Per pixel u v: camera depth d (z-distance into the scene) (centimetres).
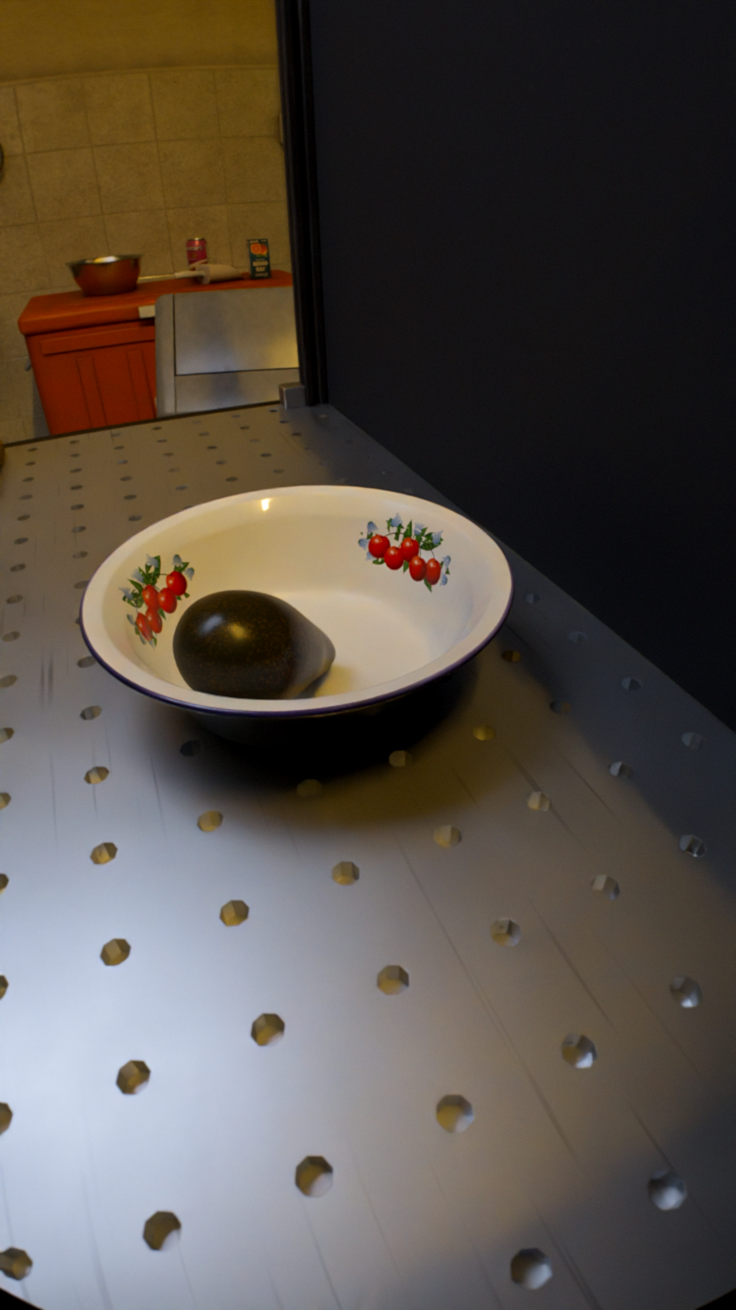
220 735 33.8
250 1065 21.6
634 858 28.2
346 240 66.9
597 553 41.8
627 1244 16.6
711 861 27.9
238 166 195.9
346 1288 16.1
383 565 44.7
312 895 27.2
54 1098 20.5
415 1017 23.0
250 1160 19.1
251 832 29.9
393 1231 17.4
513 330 44.2
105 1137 19.5
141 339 164.1
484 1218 17.6
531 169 37.8
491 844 29.1
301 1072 21.4
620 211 32.4
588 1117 19.9
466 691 37.7
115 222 192.4
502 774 32.5
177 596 41.1
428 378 57.7
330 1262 16.7
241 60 179.3
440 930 25.8
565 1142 19.3
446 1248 17.0
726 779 31.7
